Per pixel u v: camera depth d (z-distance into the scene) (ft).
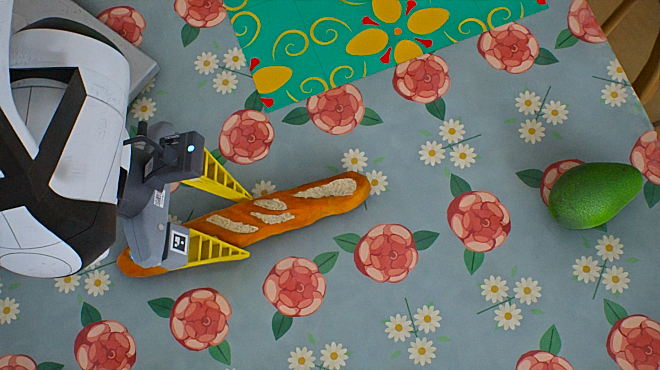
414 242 3.257
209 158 3.205
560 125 3.357
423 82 3.445
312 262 3.259
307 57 3.505
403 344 3.149
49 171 2.168
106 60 2.441
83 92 2.353
